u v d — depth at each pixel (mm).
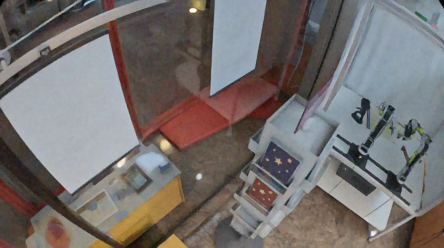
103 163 627
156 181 1359
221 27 694
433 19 4203
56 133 435
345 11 1734
